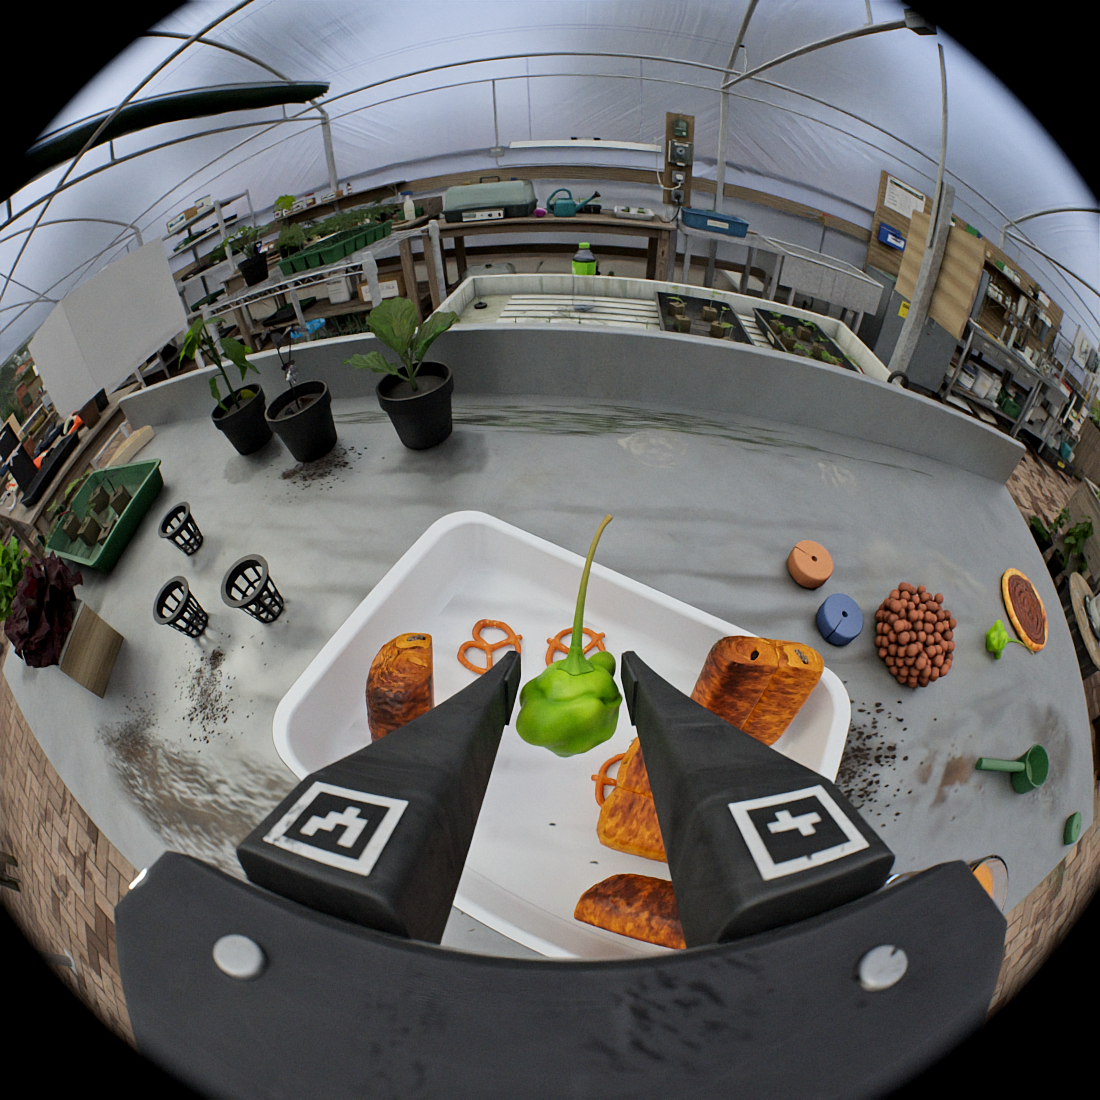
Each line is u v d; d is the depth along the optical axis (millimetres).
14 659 255
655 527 399
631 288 1134
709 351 457
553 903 205
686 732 76
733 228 1824
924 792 208
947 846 165
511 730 286
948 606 318
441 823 53
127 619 335
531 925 172
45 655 180
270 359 520
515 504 422
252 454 510
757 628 328
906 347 747
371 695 203
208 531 419
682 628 294
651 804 211
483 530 347
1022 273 1153
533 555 334
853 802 222
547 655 316
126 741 242
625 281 1118
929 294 598
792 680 218
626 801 212
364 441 502
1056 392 1444
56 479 711
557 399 538
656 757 81
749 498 421
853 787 230
